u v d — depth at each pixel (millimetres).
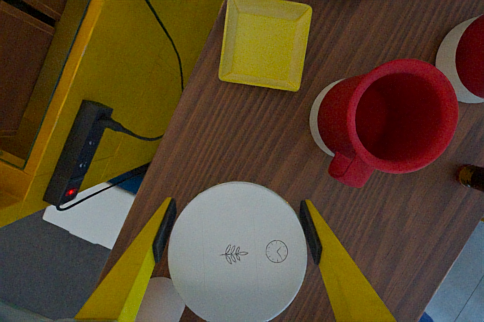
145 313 272
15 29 355
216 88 301
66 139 490
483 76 250
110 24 458
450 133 208
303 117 308
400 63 200
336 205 322
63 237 1407
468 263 1475
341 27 295
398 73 213
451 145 316
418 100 236
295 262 109
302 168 315
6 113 402
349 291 84
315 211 123
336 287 88
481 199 325
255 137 309
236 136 309
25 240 1405
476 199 325
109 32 466
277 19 287
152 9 549
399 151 245
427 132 226
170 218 122
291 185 318
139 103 747
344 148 241
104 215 1129
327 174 317
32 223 1393
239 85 301
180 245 111
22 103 423
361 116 303
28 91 423
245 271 109
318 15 293
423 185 321
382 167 210
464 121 312
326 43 297
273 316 107
